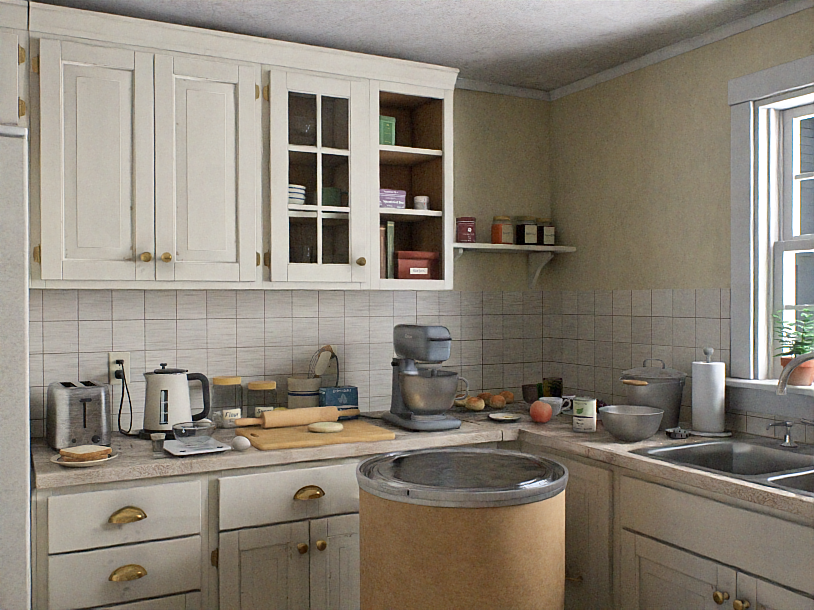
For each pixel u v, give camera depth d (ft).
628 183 10.231
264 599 7.579
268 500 7.585
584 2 8.075
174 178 8.091
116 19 7.731
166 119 8.041
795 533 5.848
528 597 6.260
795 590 5.896
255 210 8.483
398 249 10.483
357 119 9.033
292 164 9.786
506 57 9.911
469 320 11.005
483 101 11.123
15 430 6.110
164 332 9.071
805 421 7.590
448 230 9.685
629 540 7.390
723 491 6.374
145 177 7.949
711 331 9.015
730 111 8.797
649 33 9.027
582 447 7.918
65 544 6.747
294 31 8.926
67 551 6.758
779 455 7.597
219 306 9.366
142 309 8.957
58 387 7.672
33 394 8.439
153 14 8.382
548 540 6.415
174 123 8.092
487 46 9.476
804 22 7.983
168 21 8.594
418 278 9.741
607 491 7.654
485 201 11.148
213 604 7.410
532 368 11.516
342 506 7.945
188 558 7.233
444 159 9.656
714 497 6.590
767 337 8.558
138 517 6.958
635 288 10.130
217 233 8.299
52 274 7.554
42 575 6.726
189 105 8.155
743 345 8.589
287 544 7.706
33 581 6.694
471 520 6.116
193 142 8.176
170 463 7.119
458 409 10.055
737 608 6.172
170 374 8.309
